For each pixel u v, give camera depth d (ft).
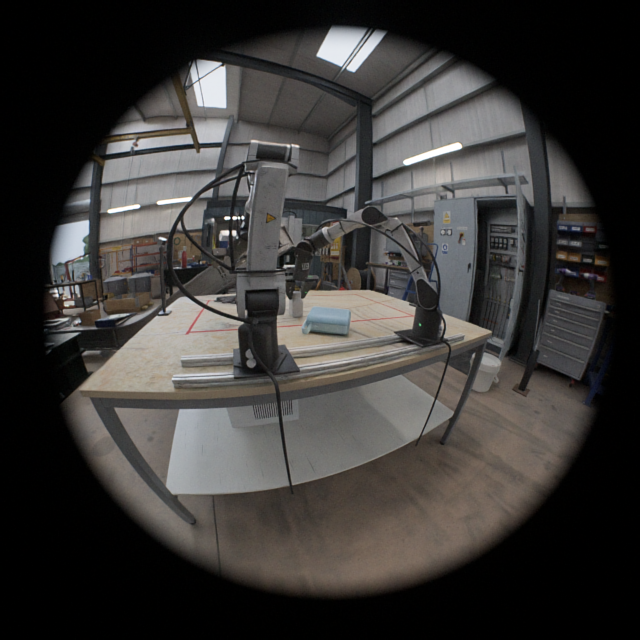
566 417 2.582
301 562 1.150
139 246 17.743
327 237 2.148
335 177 24.345
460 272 8.673
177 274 6.748
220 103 14.226
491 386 4.771
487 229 7.957
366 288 16.114
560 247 4.529
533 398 3.722
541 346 4.905
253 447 2.285
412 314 3.217
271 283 1.220
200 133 16.994
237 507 1.766
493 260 7.804
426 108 9.042
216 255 1.836
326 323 2.123
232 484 1.624
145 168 15.195
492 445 2.692
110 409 0.822
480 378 4.564
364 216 1.869
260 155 0.905
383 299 4.325
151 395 0.908
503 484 1.777
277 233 1.083
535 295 5.276
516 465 2.023
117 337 4.335
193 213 20.720
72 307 6.976
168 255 0.673
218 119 17.212
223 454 2.037
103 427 2.049
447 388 4.989
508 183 6.058
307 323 2.172
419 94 9.272
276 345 1.356
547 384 4.164
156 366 1.186
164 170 16.711
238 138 19.663
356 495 2.213
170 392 0.969
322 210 18.748
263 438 2.486
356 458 2.259
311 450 2.377
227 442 2.263
